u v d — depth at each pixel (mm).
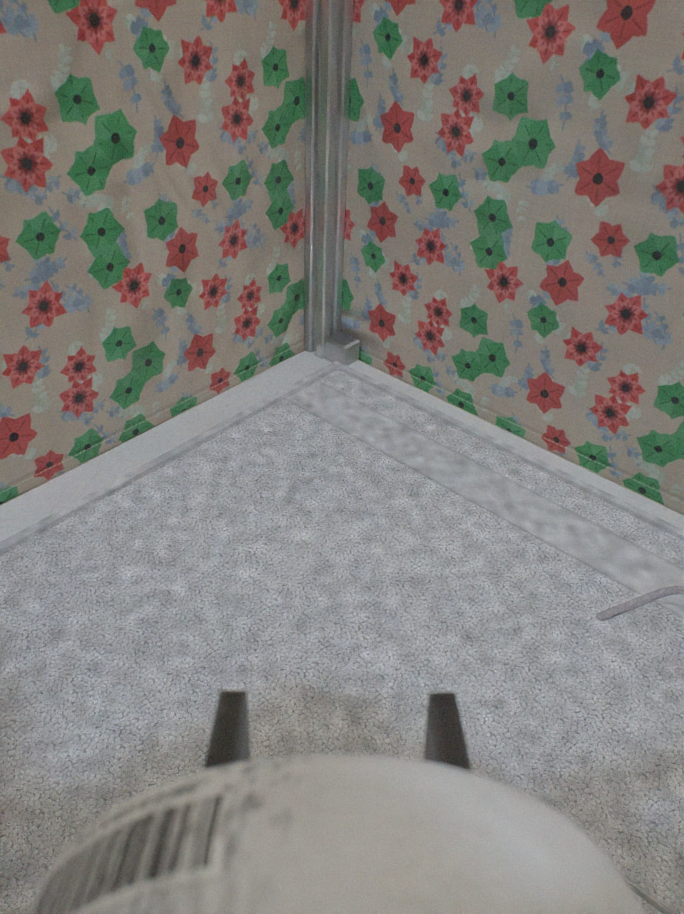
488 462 438
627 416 409
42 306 367
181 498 402
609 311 389
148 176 380
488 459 440
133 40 343
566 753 290
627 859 258
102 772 277
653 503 420
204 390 483
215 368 482
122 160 365
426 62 396
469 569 368
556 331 416
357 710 302
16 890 244
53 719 294
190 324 448
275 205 458
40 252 354
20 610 337
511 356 444
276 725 295
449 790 79
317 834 72
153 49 352
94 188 360
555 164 373
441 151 414
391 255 472
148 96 361
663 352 379
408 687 311
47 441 405
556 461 448
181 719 296
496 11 359
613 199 361
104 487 408
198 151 397
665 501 417
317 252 495
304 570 363
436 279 457
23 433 391
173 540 376
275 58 409
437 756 103
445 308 462
